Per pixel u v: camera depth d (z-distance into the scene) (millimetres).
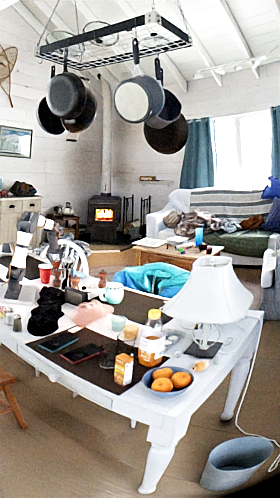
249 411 439
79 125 1732
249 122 4205
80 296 1063
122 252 3709
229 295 646
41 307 1008
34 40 5323
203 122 4546
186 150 4563
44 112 1751
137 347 698
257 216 2994
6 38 4910
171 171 4726
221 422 422
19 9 5226
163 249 2547
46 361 615
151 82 1184
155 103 1132
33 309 984
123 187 5241
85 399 781
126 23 1396
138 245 2743
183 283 1163
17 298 1067
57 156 4901
